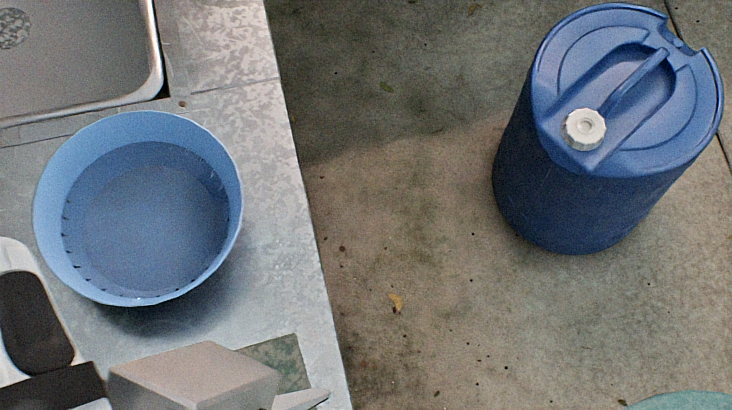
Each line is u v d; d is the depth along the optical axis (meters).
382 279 1.614
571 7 1.820
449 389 1.550
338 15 1.797
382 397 1.542
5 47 0.919
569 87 1.331
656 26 1.376
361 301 1.599
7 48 0.920
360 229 1.645
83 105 0.742
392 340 1.577
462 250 1.637
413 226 1.650
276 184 0.723
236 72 0.757
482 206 1.667
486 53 1.778
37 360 0.239
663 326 1.599
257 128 0.739
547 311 1.603
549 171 1.385
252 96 0.749
